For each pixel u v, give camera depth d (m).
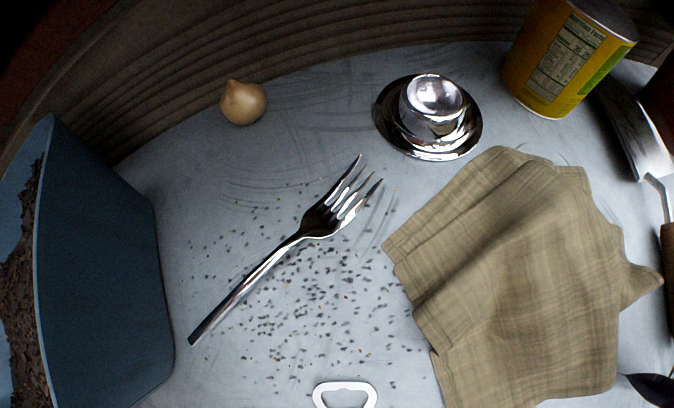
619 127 0.152
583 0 0.067
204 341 0.181
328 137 0.180
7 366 0.129
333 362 0.170
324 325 0.172
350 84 0.182
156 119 0.180
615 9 0.064
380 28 0.158
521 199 0.135
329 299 0.173
